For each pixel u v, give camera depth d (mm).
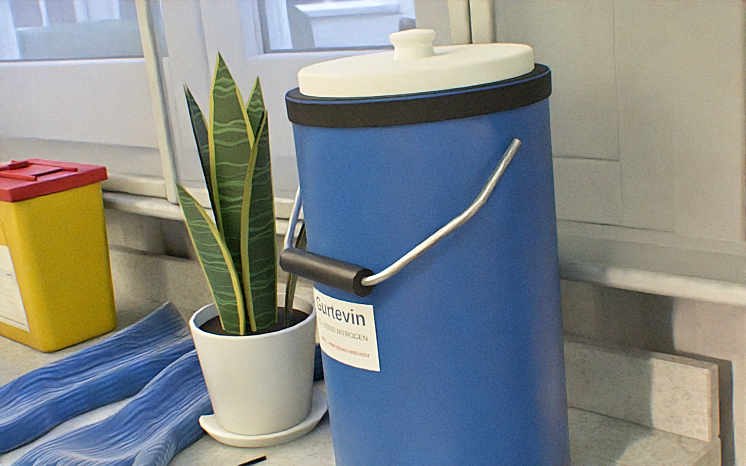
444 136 580
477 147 587
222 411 836
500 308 616
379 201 595
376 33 807
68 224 1092
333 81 599
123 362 1028
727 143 628
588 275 715
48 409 905
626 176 684
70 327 1114
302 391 840
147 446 793
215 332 836
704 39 621
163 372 931
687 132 645
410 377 622
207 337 805
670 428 778
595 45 674
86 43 1132
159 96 1031
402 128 579
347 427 666
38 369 979
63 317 1105
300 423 847
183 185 1051
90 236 1114
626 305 826
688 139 645
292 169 923
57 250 1088
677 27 631
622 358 791
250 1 902
